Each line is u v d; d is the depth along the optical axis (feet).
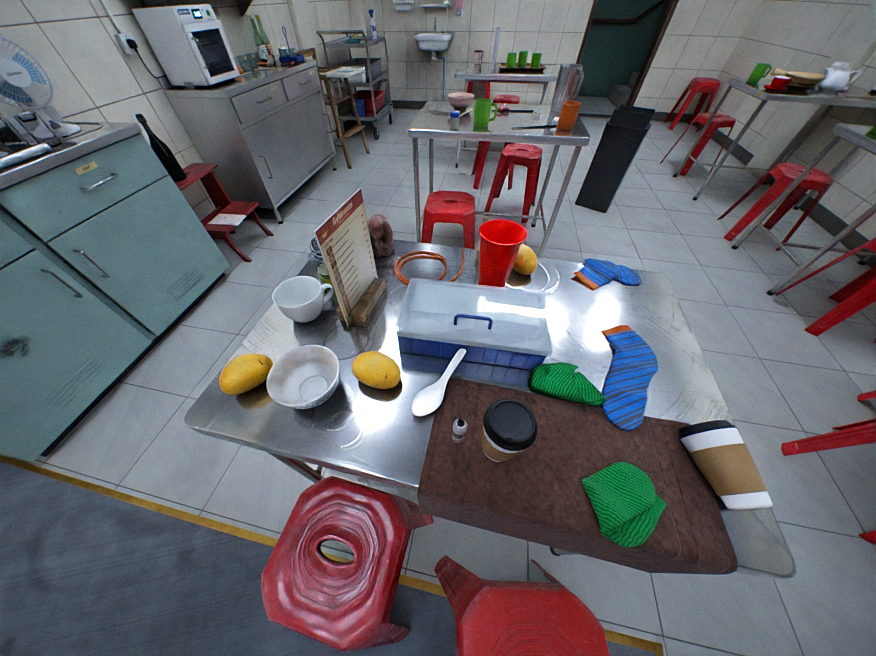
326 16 9.858
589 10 10.911
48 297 3.457
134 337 4.478
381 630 1.818
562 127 4.421
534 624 1.696
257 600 2.868
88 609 2.821
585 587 2.897
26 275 3.246
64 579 2.971
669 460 1.329
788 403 4.126
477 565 3.028
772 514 1.192
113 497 3.471
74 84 4.273
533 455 1.355
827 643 2.585
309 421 1.489
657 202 8.017
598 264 2.224
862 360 4.578
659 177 9.074
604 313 1.946
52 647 2.645
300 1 8.299
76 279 3.734
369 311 1.902
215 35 5.450
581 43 11.648
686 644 2.620
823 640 2.599
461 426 1.233
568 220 7.432
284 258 6.552
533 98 13.362
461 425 1.232
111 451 3.830
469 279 2.188
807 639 2.608
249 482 3.572
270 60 7.020
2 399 3.206
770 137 8.698
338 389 1.606
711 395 1.548
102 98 4.622
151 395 4.366
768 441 3.787
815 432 3.848
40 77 3.366
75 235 3.609
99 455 3.797
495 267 1.872
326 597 1.790
